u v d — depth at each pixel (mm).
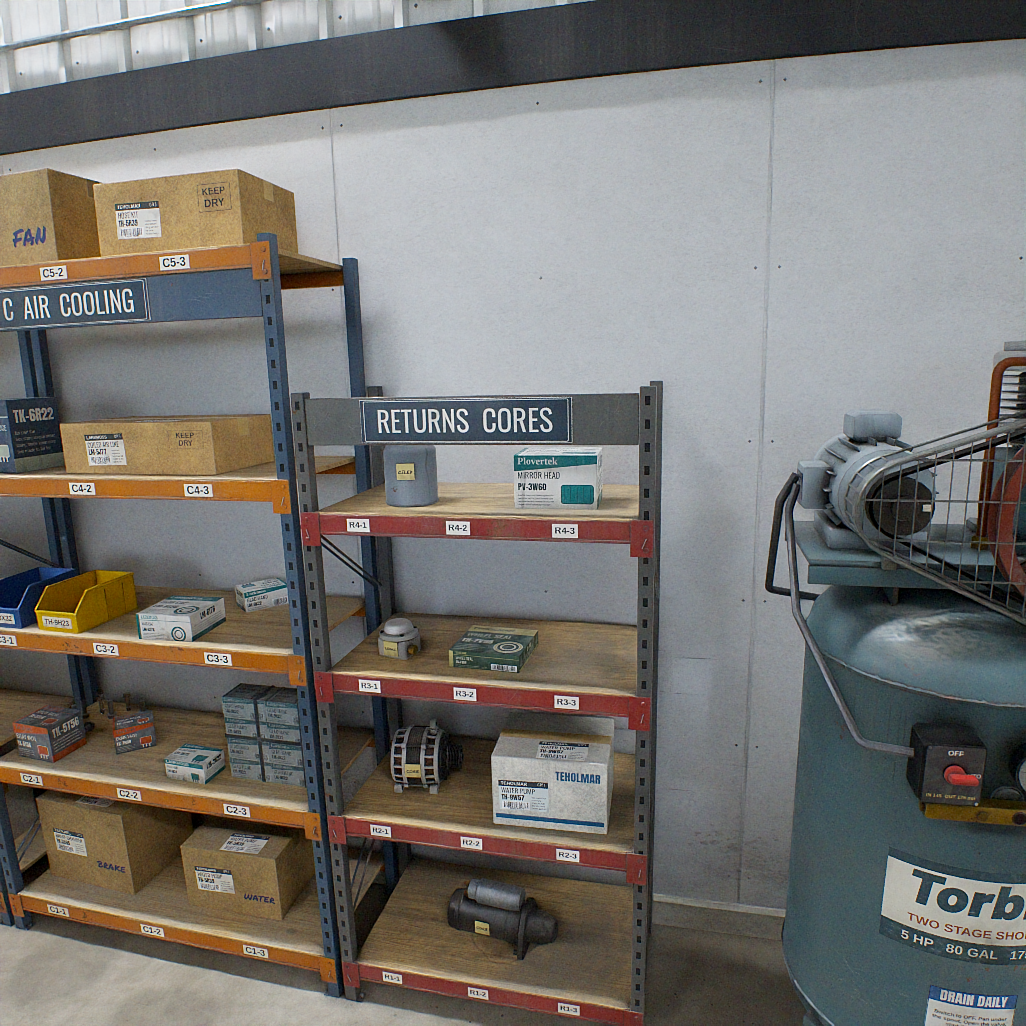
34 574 2336
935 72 1727
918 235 1809
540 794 1865
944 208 1783
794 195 1856
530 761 1852
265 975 2184
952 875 1316
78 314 1830
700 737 2214
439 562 2295
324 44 2028
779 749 2165
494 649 1877
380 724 2392
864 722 1389
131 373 2415
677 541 2109
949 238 1794
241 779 2146
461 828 1896
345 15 2019
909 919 1372
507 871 2429
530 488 1752
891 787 1360
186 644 1976
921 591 1414
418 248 2109
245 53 2085
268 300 1703
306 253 2190
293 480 1805
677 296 1973
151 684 2664
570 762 1832
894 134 1775
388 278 2147
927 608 1365
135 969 2207
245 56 2087
